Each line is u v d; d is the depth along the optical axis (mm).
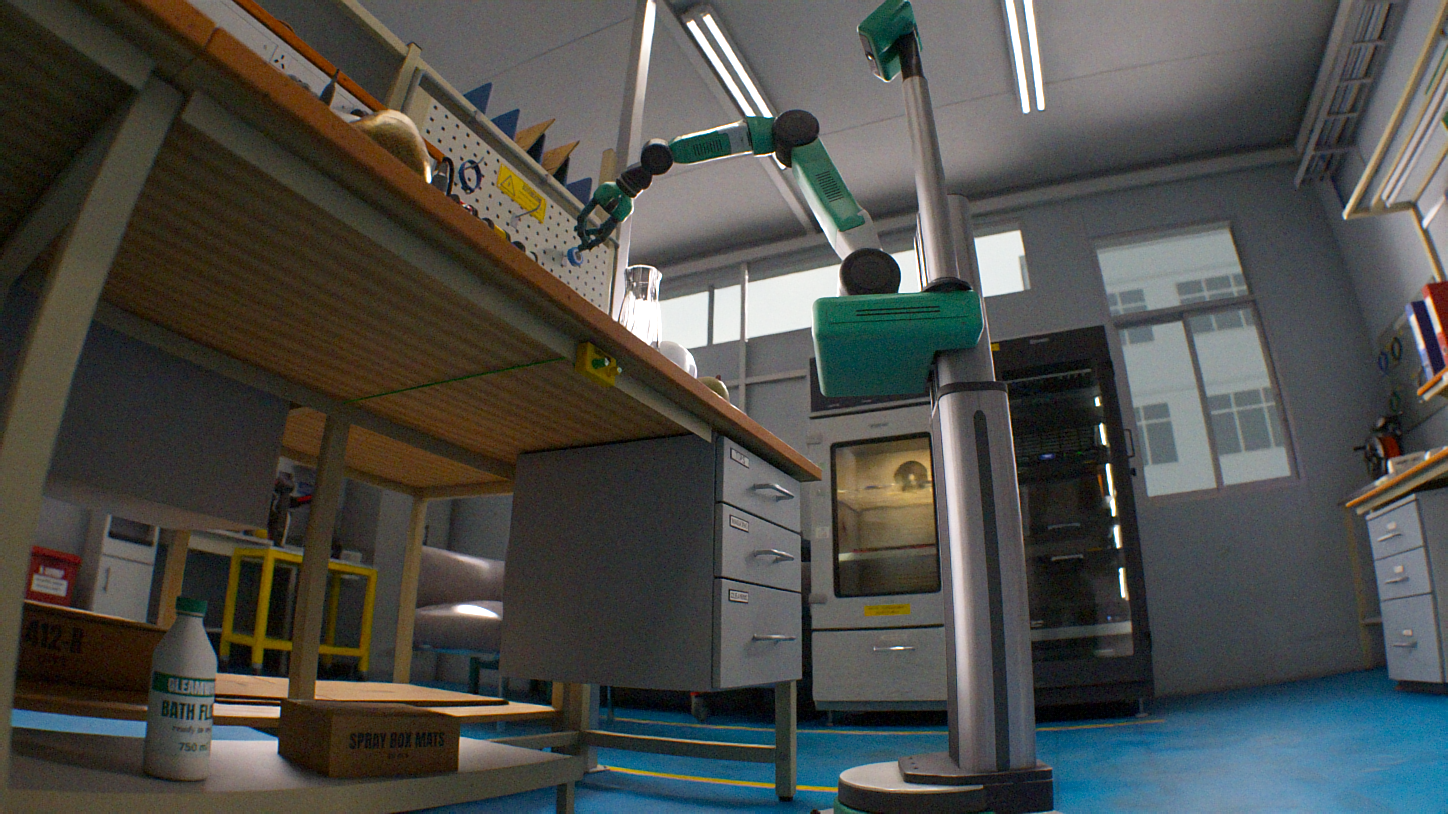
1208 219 3596
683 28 3042
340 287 803
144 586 2882
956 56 3199
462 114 1667
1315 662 2659
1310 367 3109
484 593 2989
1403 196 2422
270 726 1003
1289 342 3196
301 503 3801
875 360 1190
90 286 396
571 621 1302
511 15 2961
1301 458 3001
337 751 793
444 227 687
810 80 3396
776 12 2991
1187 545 3119
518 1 2887
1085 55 3117
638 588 1269
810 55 3237
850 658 2889
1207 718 2062
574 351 941
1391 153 2444
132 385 1024
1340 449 2919
